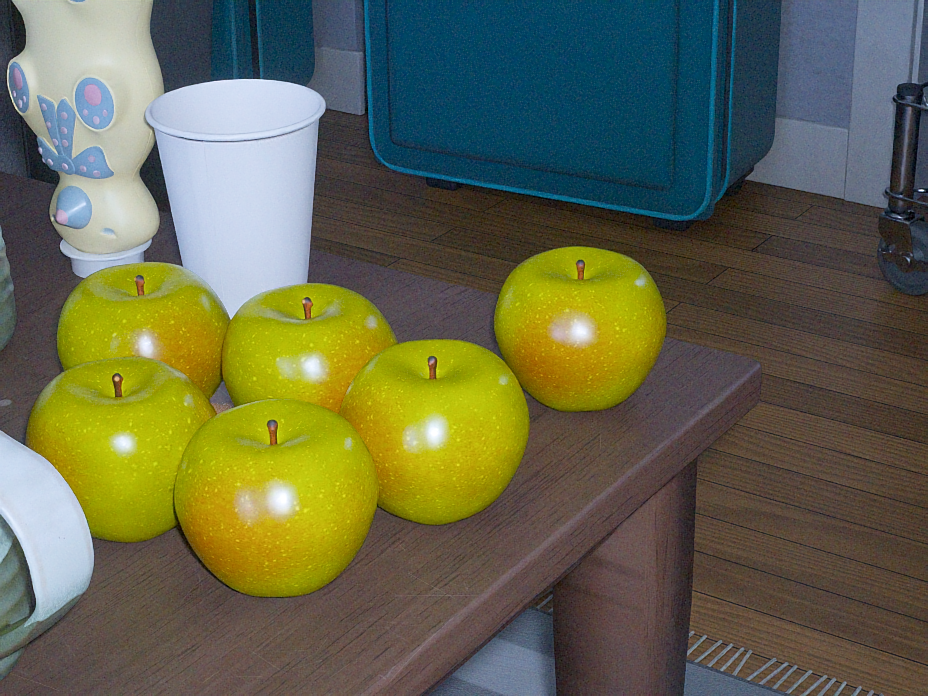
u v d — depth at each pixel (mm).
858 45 2331
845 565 1654
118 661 736
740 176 2340
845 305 2135
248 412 776
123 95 1006
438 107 2339
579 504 837
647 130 2215
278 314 861
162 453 781
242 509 737
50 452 783
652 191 2269
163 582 786
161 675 728
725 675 1502
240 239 977
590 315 877
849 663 1524
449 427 786
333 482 745
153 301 874
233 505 738
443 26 2291
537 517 828
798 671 1515
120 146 1023
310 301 866
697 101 2198
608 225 2357
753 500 1755
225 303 998
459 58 2299
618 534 956
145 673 729
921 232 2113
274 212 976
